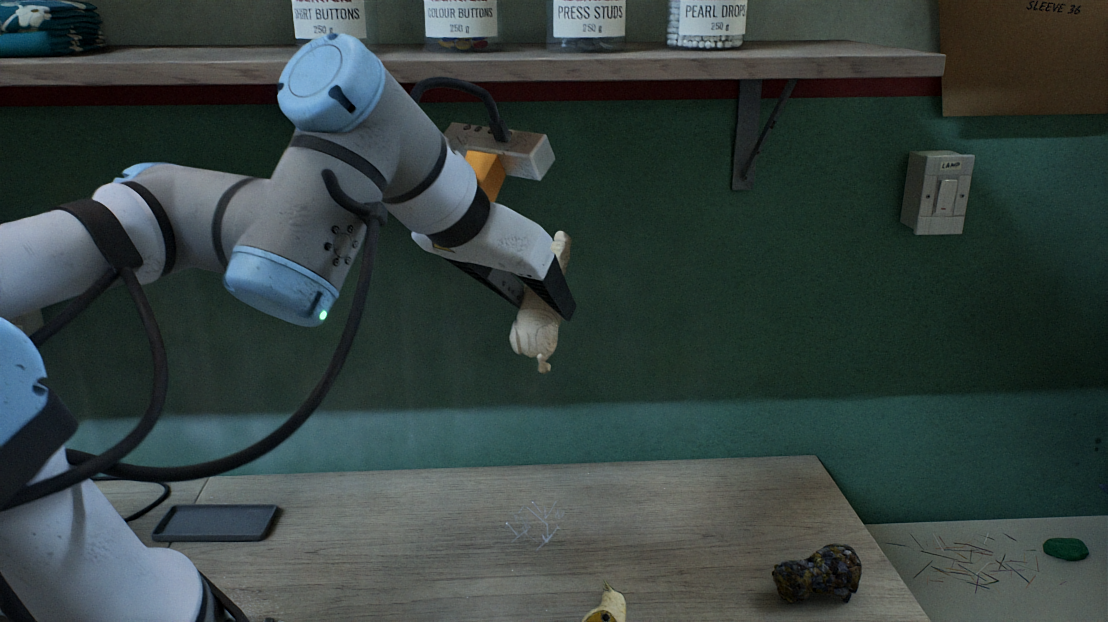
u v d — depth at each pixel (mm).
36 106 898
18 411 352
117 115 906
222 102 908
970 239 1013
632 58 706
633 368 1044
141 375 1008
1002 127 969
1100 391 1095
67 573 402
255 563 896
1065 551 1054
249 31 886
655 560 897
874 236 1005
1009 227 1011
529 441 1070
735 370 1054
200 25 881
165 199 525
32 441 356
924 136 967
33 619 362
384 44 883
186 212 521
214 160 928
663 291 1012
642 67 708
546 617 817
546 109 931
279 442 427
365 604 835
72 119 905
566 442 1074
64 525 396
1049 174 992
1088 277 1039
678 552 910
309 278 486
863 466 1112
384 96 510
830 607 829
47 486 366
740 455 1095
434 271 986
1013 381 1082
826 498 1004
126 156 921
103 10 871
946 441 1107
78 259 484
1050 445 1118
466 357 1026
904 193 987
